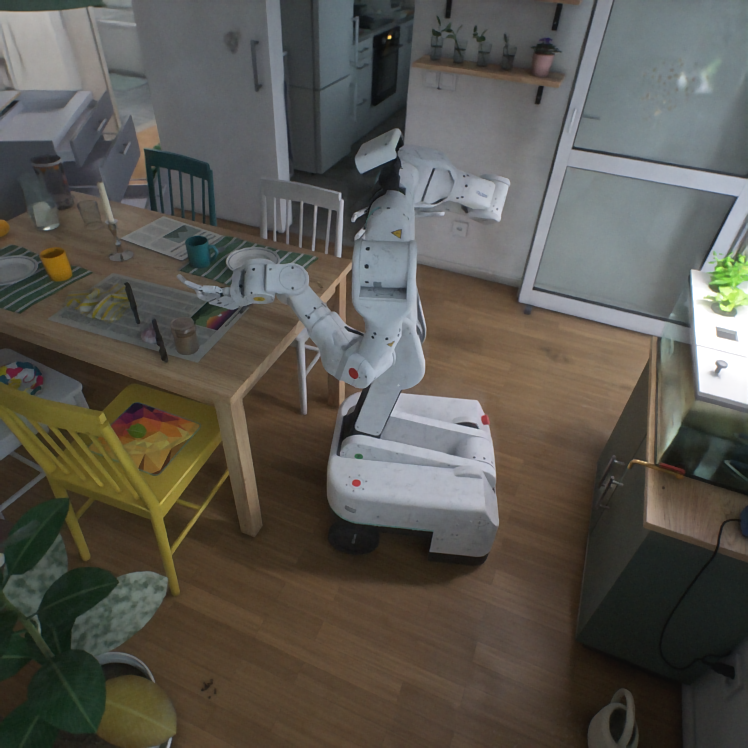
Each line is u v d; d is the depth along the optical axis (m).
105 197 1.903
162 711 1.255
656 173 2.586
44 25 4.445
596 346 3.003
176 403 1.904
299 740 1.556
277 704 1.622
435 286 3.395
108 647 1.172
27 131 2.969
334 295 2.150
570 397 2.684
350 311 3.154
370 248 1.171
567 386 2.744
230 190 3.759
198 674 1.675
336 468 1.816
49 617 0.987
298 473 2.266
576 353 2.949
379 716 1.610
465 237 3.365
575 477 2.311
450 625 1.820
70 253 2.061
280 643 1.753
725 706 1.446
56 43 4.506
